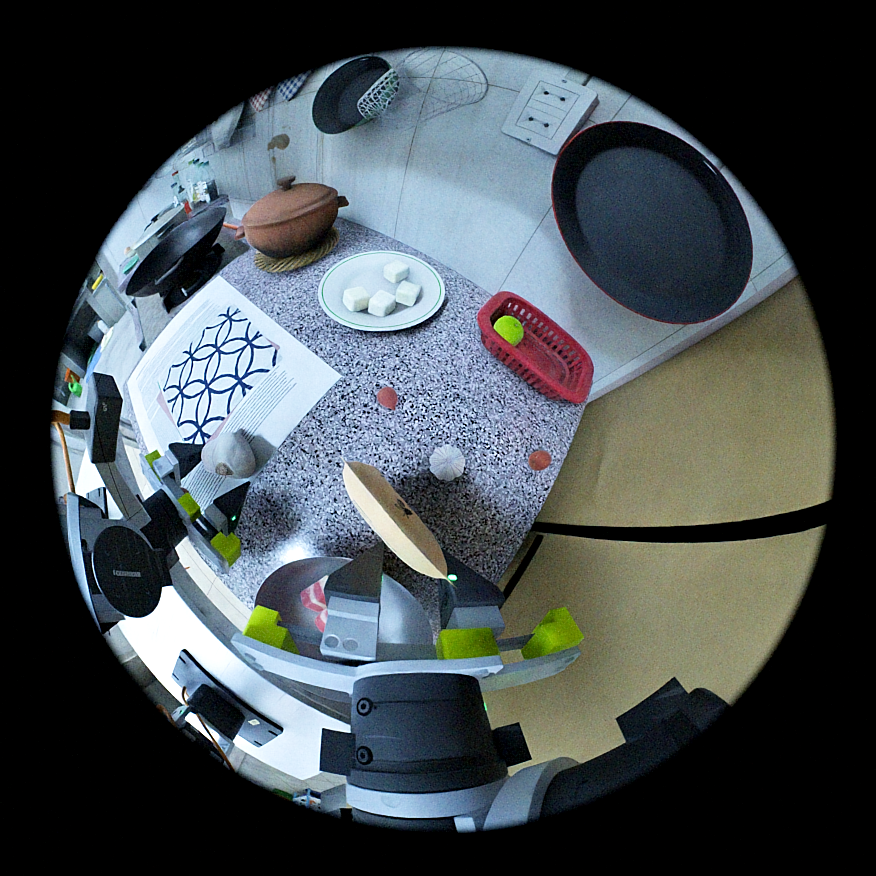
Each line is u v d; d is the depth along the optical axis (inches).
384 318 11.85
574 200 6.20
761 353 3.08
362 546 9.58
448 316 13.66
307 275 12.14
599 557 7.90
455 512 10.95
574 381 13.64
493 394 12.99
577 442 15.78
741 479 3.41
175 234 6.96
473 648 2.78
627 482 9.10
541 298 13.31
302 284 11.89
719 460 4.65
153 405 7.42
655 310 7.25
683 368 8.45
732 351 4.96
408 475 10.85
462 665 2.44
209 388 8.87
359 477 4.05
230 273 10.70
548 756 2.05
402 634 8.19
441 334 13.17
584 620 6.22
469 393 12.63
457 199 9.96
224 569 5.26
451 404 12.22
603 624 5.41
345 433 10.59
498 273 13.56
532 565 11.40
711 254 3.55
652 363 11.43
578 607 6.94
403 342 12.45
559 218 6.63
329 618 3.07
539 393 13.87
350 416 10.83
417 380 12.09
